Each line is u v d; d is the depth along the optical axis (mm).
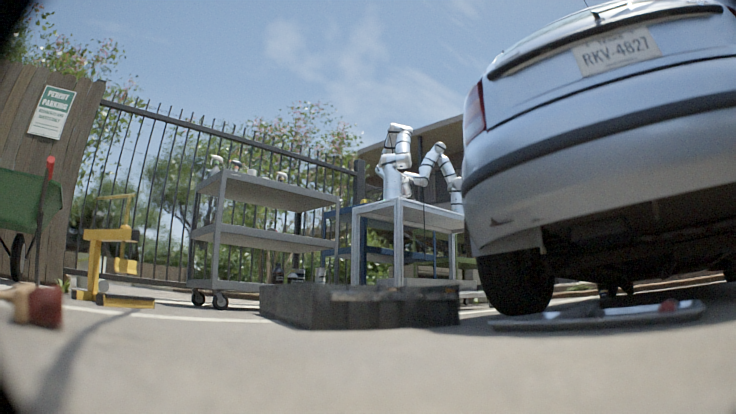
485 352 598
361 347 704
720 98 657
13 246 1383
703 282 3480
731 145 650
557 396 283
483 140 1306
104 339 463
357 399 319
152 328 718
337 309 1072
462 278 4493
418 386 373
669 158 778
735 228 1177
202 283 1942
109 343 440
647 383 260
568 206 1010
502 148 1201
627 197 879
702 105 695
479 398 309
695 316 589
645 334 561
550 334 781
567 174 998
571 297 4796
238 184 2142
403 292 1183
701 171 721
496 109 1291
